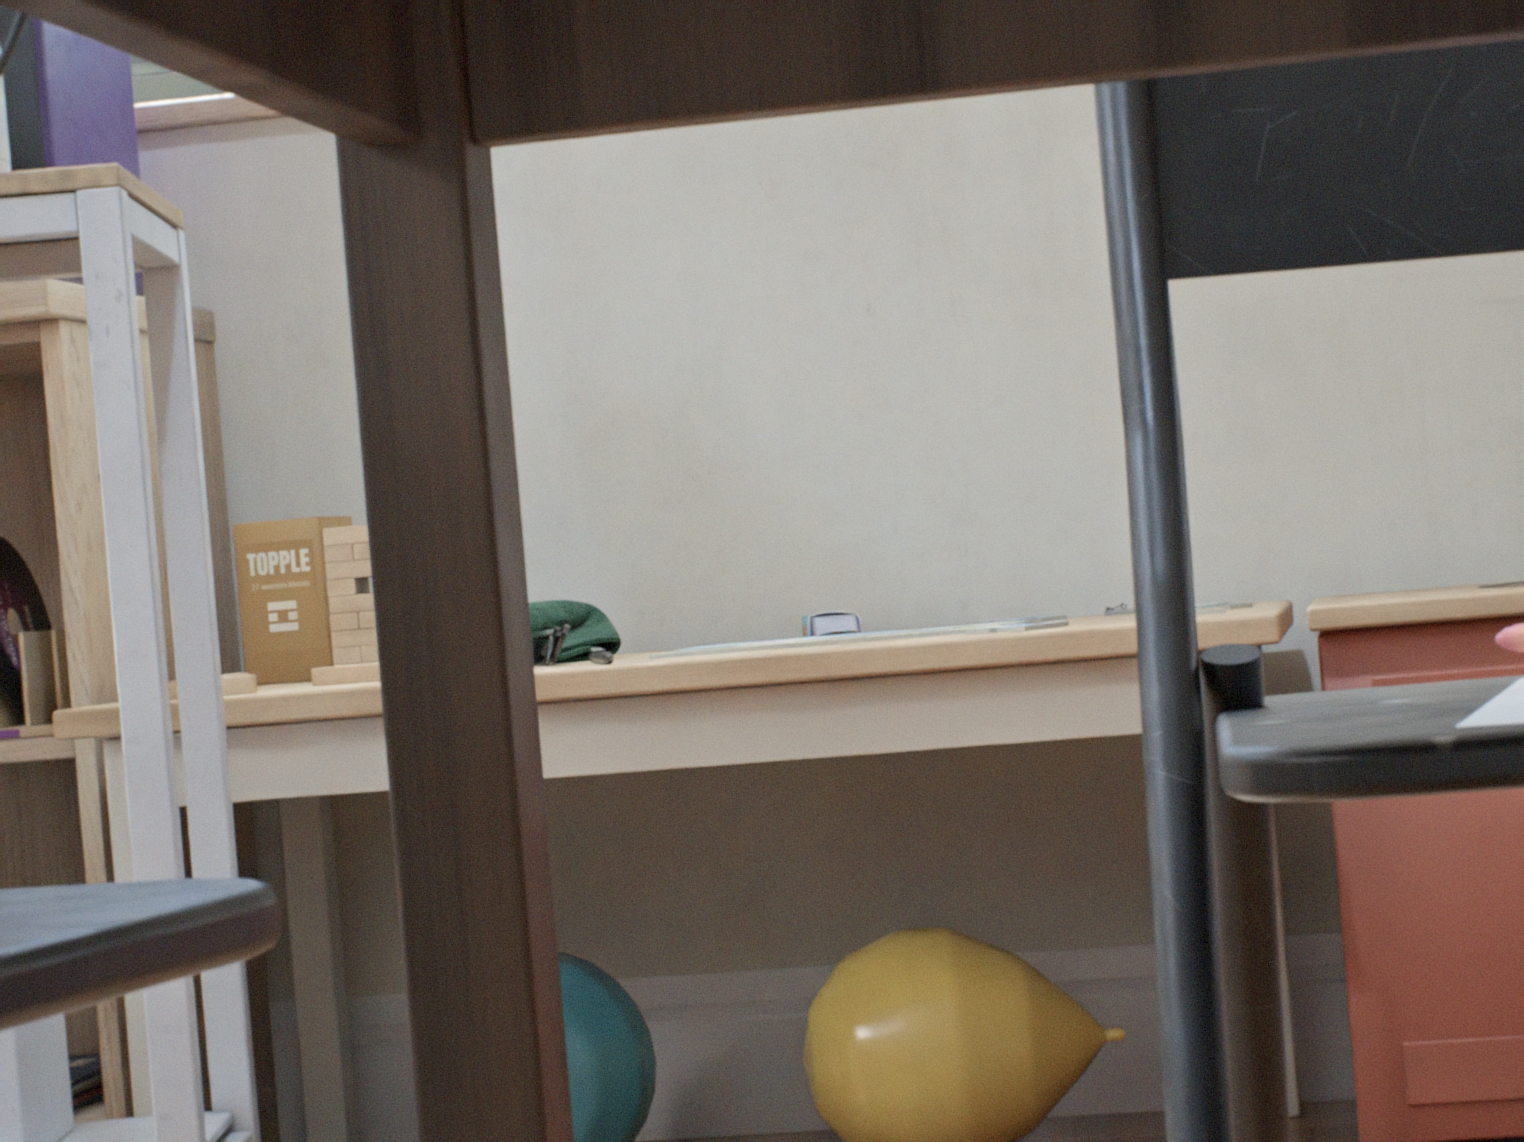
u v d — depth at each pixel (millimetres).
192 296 3500
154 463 3272
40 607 3295
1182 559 1307
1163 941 1229
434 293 1085
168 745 2470
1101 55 1064
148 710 2463
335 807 3483
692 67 1084
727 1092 3403
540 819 1111
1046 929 3372
